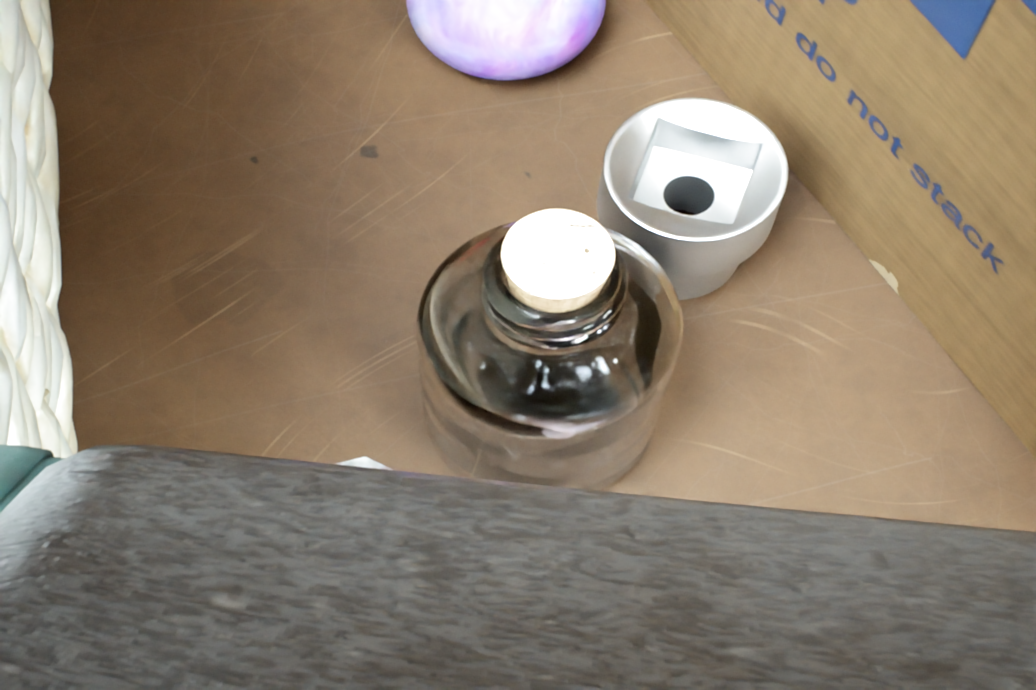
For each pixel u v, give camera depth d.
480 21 0.404
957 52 0.327
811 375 0.414
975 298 0.385
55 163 0.404
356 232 0.422
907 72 0.349
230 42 0.435
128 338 0.414
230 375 0.412
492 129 0.430
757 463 0.409
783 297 0.419
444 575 0.051
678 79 0.434
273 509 0.055
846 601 0.052
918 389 0.414
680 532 0.057
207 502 0.055
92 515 0.053
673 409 0.412
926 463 0.409
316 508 0.055
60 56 0.433
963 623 0.051
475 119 0.430
